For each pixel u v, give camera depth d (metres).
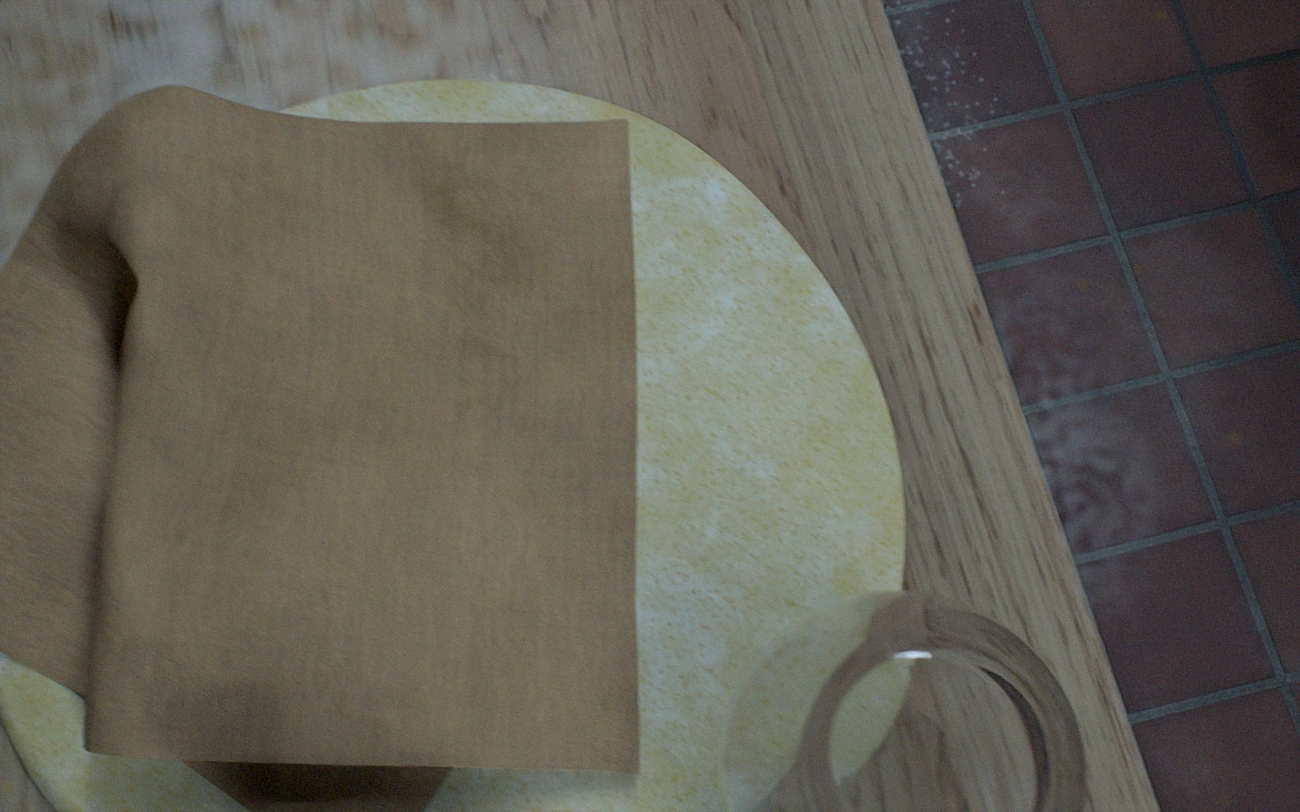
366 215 0.465
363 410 0.442
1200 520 1.361
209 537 0.410
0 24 0.498
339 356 0.437
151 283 0.400
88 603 0.435
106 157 0.440
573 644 0.426
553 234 0.460
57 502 0.432
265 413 0.418
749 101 0.487
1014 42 1.512
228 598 0.407
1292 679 1.319
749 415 0.453
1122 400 1.396
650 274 0.467
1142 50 1.508
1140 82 1.497
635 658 0.426
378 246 0.463
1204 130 1.480
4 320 0.462
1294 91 1.493
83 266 0.460
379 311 0.450
